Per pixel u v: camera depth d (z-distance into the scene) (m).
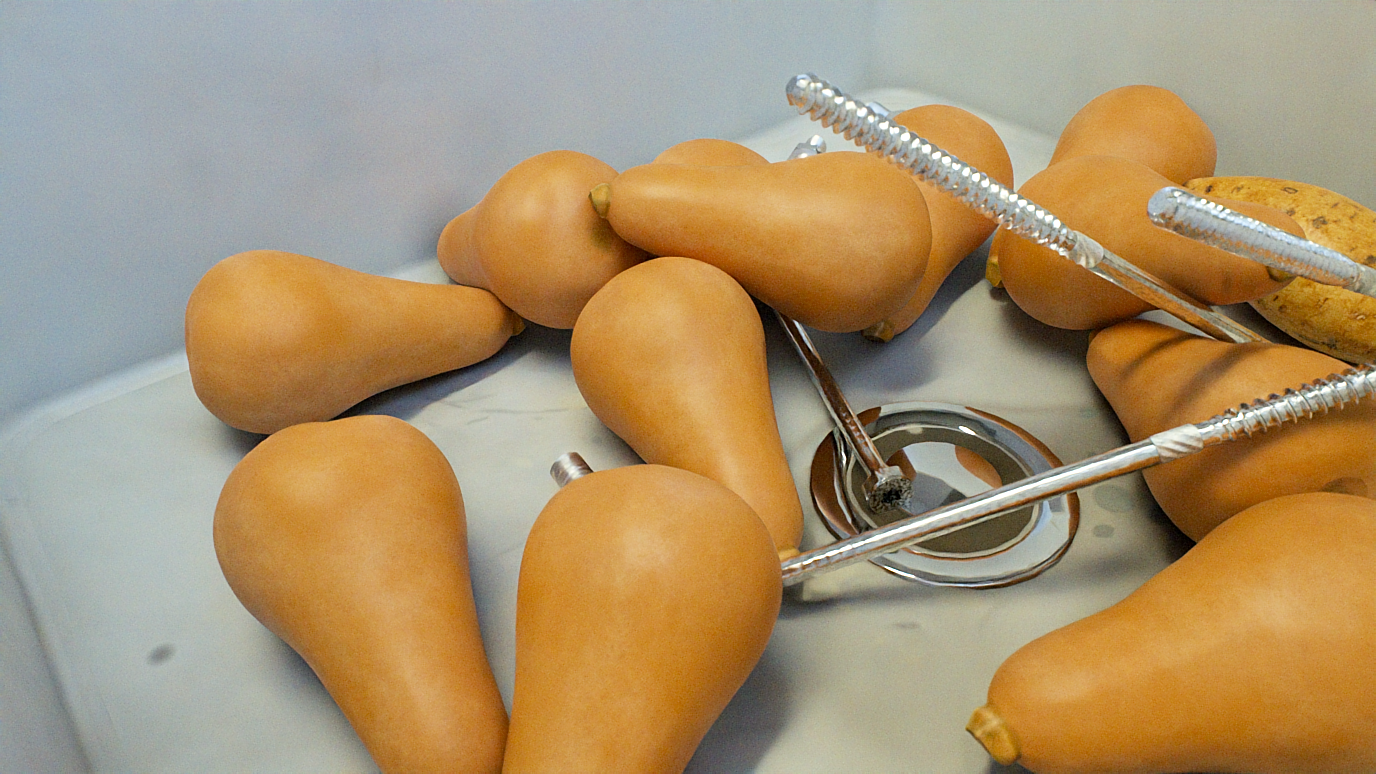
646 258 0.409
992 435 0.357
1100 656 0.229
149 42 0.351
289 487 0.251
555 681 0.223
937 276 0.401
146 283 0.384
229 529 0.255
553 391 0.385
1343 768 0.226
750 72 0.533
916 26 0.580
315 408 0.342
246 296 0.328
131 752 0.268
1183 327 0.408
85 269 0.369
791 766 0.259
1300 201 0.383
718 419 0.306
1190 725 0.222
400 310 0.359
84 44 0.339
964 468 0.341
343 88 0.399
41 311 0.366
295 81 0.386
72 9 0.333
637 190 0.344
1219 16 0.454
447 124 0.434
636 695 0.219
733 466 0.299
